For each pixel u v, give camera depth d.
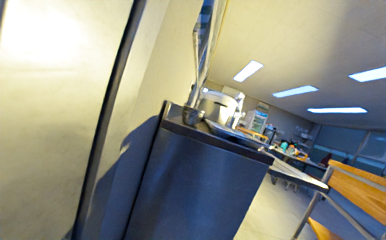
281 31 1.470
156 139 0.387
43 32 0.075
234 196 0.411
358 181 0.483
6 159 0.078
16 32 0.065
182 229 0.425
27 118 0.083
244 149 0.392
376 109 2.283
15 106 0.075
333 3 0.990
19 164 0.086
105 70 0.135
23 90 0.076
